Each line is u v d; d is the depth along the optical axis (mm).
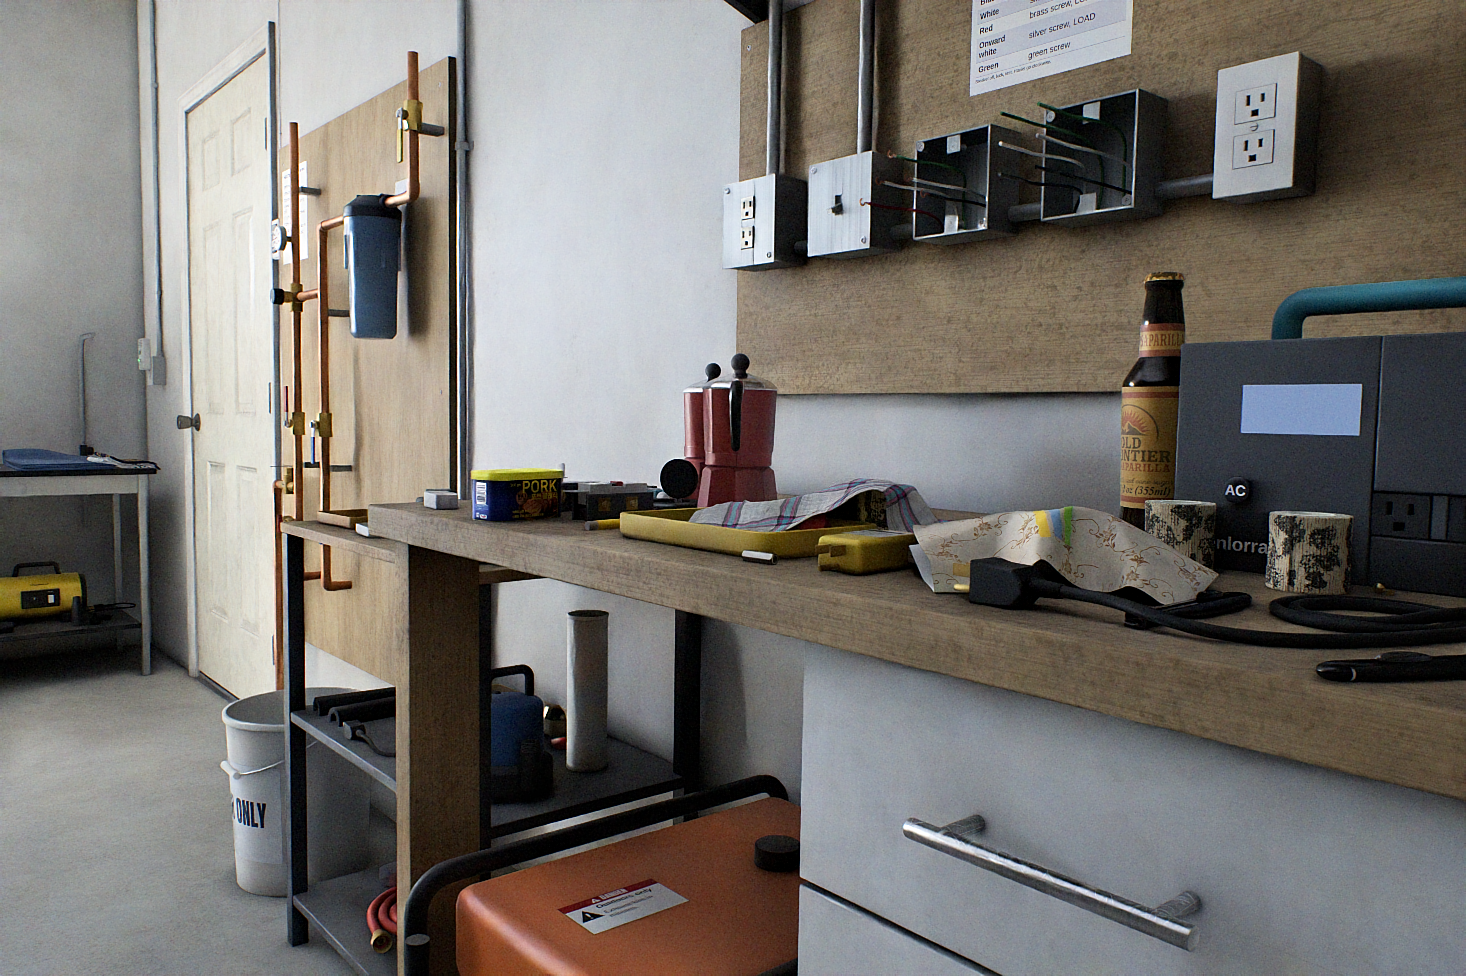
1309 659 499
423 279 2363
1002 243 1205
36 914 2123
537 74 1999
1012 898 607
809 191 1353
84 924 2086
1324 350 743
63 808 2684
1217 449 803
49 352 4267
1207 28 1021
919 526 753
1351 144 929
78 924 2085
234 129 3462
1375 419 721
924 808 654
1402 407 708
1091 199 1062
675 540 884
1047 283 1163
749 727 1598
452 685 1278
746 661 1598
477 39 2173
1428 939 448
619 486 1094
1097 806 564
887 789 677
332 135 2746
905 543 773
